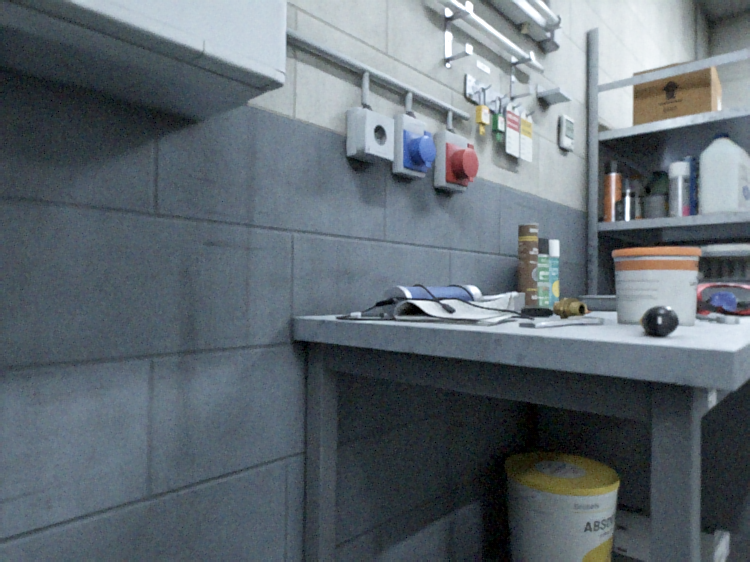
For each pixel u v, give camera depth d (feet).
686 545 1.764
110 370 2.289
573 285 6.212
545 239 4.814
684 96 6.052
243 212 2.797
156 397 2.442
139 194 2.384
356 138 3.296
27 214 2.057
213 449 2.663
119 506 2.318
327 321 2.824
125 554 2.337
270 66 2.071
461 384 2.386
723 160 5.741
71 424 2.174
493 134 4.794
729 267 7.581
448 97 4.248
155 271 2.439
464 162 3.953
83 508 2.208
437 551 4.131
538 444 5.001
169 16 1.763
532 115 5.395
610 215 6.515
